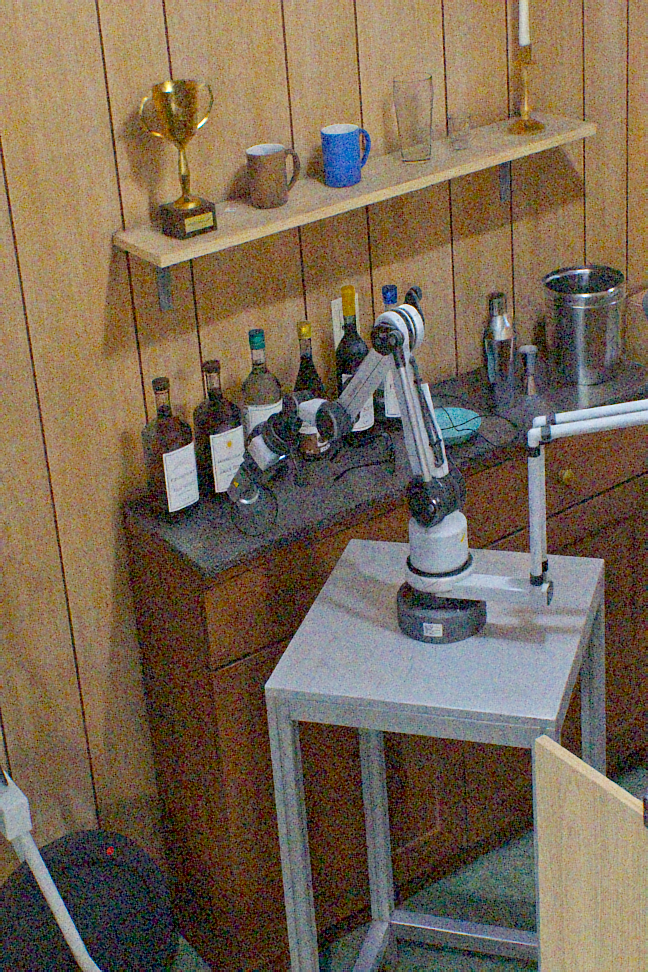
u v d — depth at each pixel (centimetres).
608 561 360.7
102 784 337.8
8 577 311.5
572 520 350.2
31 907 297.7
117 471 319.4
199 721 314.6
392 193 315.7
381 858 325.2
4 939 296.3
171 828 343.5
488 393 342.9
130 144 302.1
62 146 294.3
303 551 308.5
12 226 293.0
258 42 312.3
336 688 259.3
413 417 256.2
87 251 302.8
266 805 321.1
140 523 314.3
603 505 354.7
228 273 322.2
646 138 379.9
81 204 299.5
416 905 356.8
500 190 357.7
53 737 327.5
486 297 336.9
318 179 324.8
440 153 333.5
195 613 302.5
